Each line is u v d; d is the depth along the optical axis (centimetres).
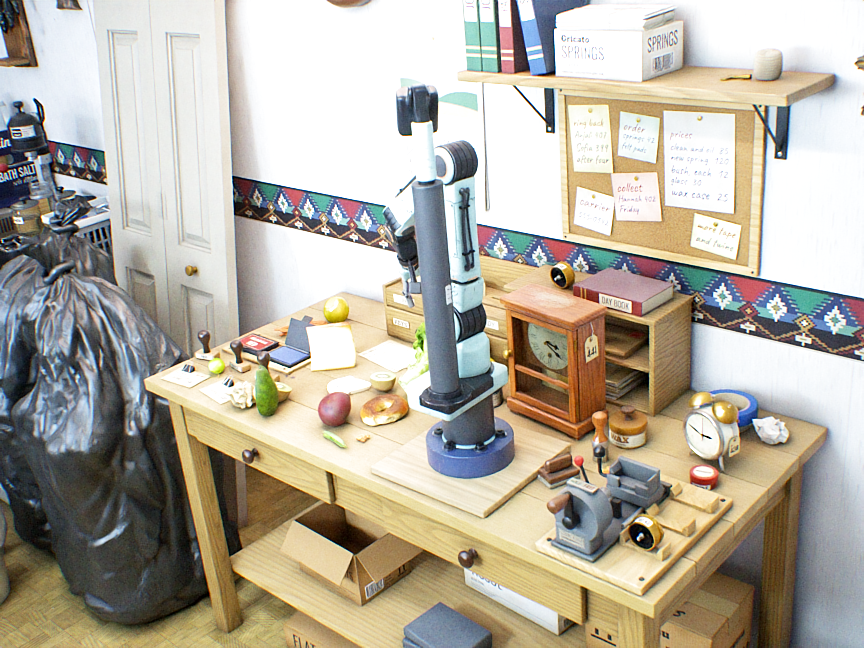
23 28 340.6
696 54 188.7
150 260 313.3
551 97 213.5
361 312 269.5
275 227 296.8
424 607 243.1
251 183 297.0
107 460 252.5
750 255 194.5
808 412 199.7
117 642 269.0
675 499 175.4
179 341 312.1
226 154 279.0
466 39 200.5
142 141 304.1
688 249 203.7
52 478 251.5
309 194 280.6
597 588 161.1
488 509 178.3
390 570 241.1
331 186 273.0
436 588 249.3
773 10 176.1
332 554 242.9
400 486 189.8
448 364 173.2
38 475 273.2
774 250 192.2
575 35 184.9
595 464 191.5
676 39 184.3
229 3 274.4
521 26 194.6
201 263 295.1
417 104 156.3
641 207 207.3
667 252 206.9
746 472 184.9
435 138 240.0
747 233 193.6
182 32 277.6
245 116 287.5
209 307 298.8
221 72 272.1
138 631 272.4
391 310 248.8
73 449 246.0
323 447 205.4
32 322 257.4
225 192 281.5
